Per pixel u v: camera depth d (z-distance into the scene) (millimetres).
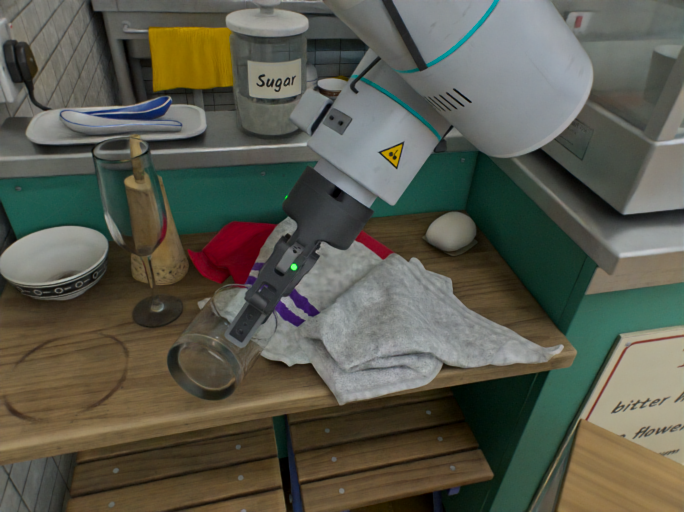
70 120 674
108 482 774
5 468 653
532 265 696
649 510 560
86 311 629
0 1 803
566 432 796
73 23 1230
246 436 844
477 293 693
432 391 935
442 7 293
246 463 808
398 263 662
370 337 561
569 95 357
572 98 359
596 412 766
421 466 819
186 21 1484
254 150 700
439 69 327
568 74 350
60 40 1102
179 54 1475
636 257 545
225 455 816
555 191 638
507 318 657
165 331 609
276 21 643
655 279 613
